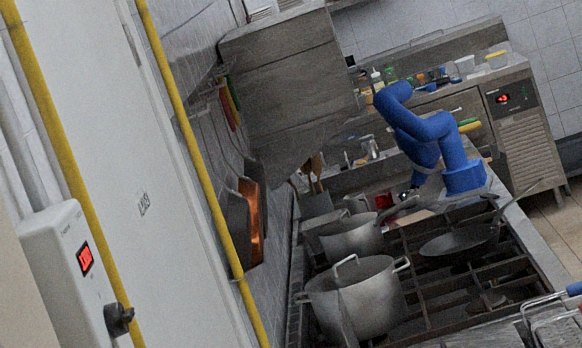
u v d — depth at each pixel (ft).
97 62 7.431
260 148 14.389
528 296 13.372
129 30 8.695
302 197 15.599
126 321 4.793
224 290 9.009
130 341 5.085
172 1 11.663
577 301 10.303
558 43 25.890
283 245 14.139
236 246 9.397
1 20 5.542
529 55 25.978
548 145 23.889
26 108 5.568
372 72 25.286
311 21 13.746
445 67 25.164
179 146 9.317
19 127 5.362
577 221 23.231
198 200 9.036
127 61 8.405
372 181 17.616
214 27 14.587
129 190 7.126
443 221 14.272
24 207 5.055
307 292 11.200
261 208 10.694
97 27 7.783
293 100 13.928
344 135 24.105
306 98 13.913
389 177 17.468
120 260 6.367
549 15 25.795
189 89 10.842
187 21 12.301
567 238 22.455
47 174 5.546
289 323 11.698
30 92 5.595
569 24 25.802
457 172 14.915
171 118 9.317
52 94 6.127
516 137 23.902
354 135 24.090
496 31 24.957
